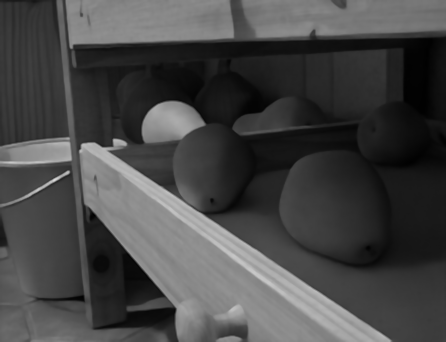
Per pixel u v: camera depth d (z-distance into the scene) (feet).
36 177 2.666
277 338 0.942
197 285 1.263
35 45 3.537
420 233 1.755
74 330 2.559
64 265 2.815
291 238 1.764
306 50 2.618
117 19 1.605
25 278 2.887
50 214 2.725
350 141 2.764
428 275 1.457
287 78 4.229
